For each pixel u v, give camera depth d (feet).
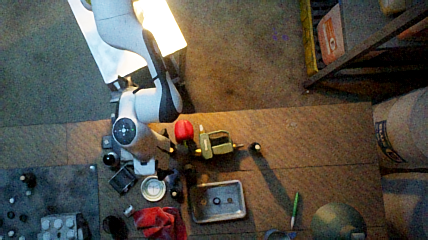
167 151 4.435
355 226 3.852
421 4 4.445
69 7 9.165
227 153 5.559
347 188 5.459
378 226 5.381
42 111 8.949
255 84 8.652
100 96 8.885
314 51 8.145
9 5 9.282
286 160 5.561
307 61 8.436
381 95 8.425
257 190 5.547
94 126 5.820
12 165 5.850
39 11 9.210
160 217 5.419
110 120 5.811
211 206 5.562
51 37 9.120
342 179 5.477
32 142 5.864
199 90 8.730
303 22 8.583
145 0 6.107
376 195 5.421
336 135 5.546
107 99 8.865
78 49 9.040
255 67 8.691
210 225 5.545
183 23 8.919
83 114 8.870
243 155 5.613
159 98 3.817
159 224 5.460
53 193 5.747
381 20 6.351
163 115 3.831
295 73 8.611
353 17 6.390
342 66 6.729
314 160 5.532
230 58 8.754
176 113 3.856
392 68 7.459
